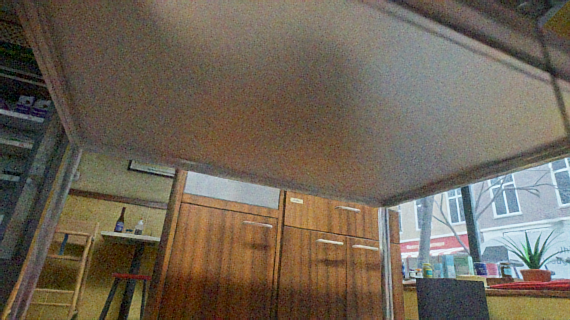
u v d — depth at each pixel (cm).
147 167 334.7
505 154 104.7
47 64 74.2
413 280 301.4
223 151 120.3
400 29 60.3
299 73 74.5
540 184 1175.1
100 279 288.1
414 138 99.4
